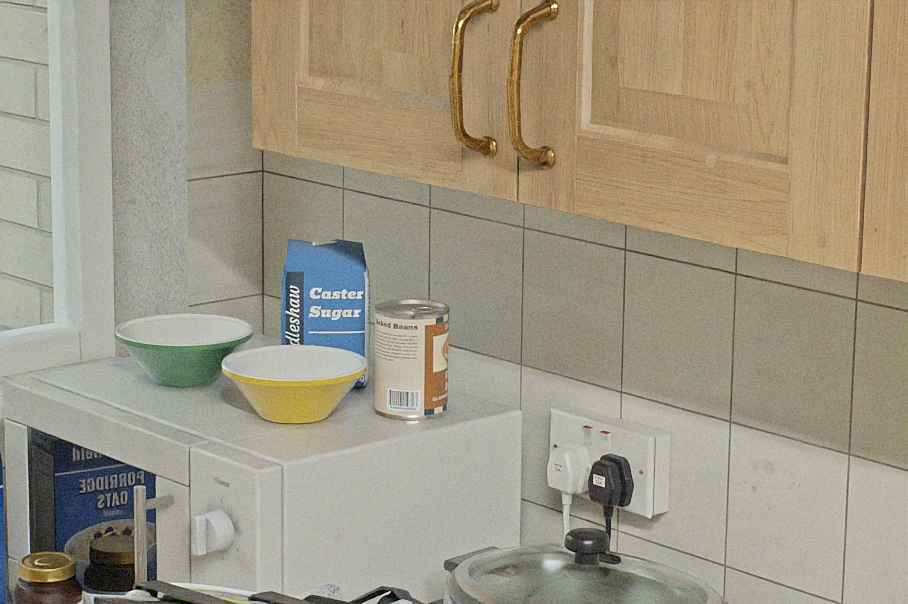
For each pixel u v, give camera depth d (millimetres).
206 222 2961
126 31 2981
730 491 2508
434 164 2280
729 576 2525
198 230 2955
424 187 2790
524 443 2725
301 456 2444
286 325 2671
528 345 2699
